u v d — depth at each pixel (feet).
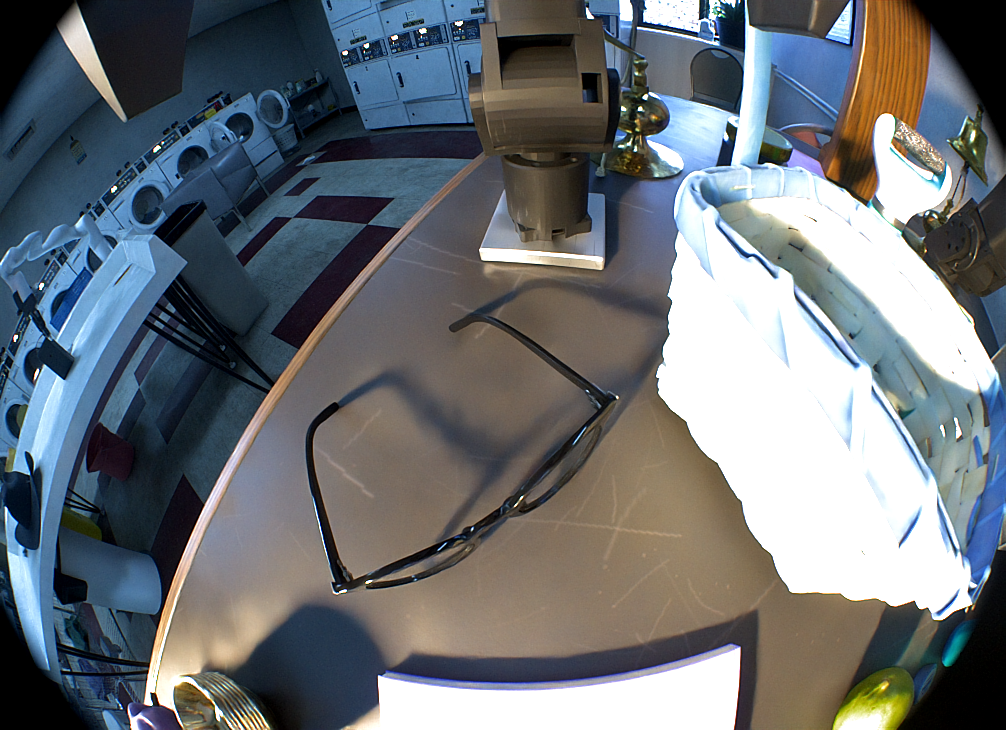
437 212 0.958
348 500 0.535
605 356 0.623
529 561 0.452
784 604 0.315
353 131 10.902
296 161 10.316
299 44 9.901
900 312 0.271
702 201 0.255
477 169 1.085
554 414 0.576
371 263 0.867
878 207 0.361
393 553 0.479
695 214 0.258
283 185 9.042
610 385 0.590
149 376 5.255
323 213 7.098
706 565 0.396
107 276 2.348
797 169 0.343
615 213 0.855
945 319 0.177
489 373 0.637
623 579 0.414
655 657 0.332
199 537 0.499
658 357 0.605
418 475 0.548
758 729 0.178
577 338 0.652
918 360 0.242
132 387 5.211
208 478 3.748
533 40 0.387
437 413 0.607
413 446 0.578
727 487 0.455
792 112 3.901
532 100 0.430
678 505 0.458
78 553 1.379
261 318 5.384
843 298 0.388
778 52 3.815
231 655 0.353
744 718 0.209
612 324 0.659
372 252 5.800
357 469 0.565
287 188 8.761
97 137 3.947
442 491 0.529
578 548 0.452
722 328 0.289
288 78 10.672
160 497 3.601
